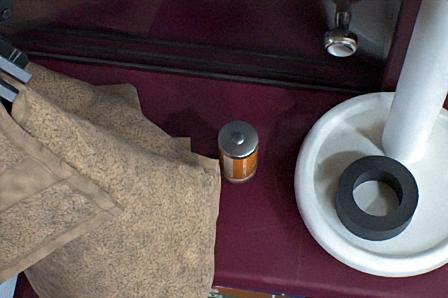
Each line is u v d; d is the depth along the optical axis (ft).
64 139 2.221
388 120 2.546
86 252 2.437
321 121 2.662
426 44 2.170
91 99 2.666
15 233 2.370
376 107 2.686
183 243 2.514
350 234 2.569
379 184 2.615
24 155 2.195
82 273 2.502
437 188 2.611
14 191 2.283
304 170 2.613
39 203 2.304
